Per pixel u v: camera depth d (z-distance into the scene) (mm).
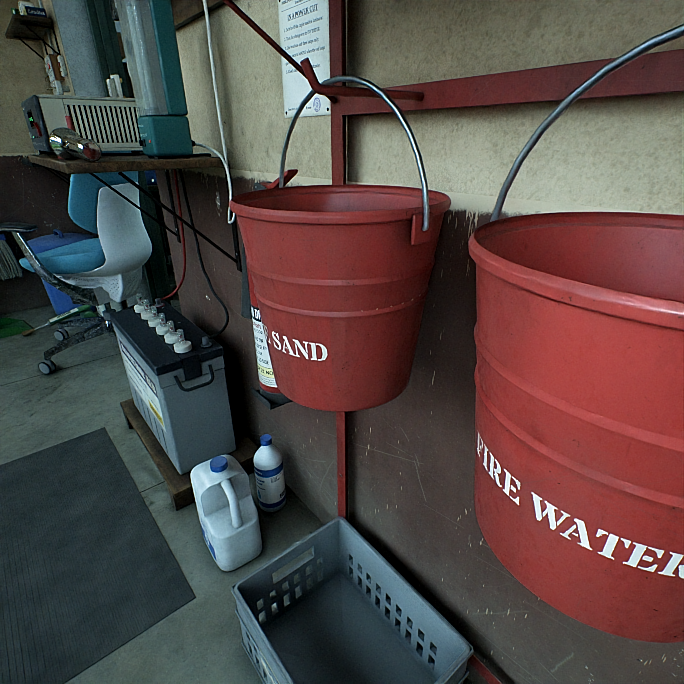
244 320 1281
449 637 791
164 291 2736
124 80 2236
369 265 434
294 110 804
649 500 227
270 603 952
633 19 387
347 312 460
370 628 970
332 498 1152
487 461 326
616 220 385
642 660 562
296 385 535
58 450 1548
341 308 457
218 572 1109
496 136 516
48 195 2716
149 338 1290
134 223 2009
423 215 420
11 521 1262
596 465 237
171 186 1446
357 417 939
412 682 874
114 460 1496
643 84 366
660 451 211
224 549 1068
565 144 459
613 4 395
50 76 2287
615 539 251
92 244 2188
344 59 665
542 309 225
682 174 391
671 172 396
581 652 637
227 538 1056
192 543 1189
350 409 534
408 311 495
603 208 448
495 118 511
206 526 1090
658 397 200
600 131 431
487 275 267
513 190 518
